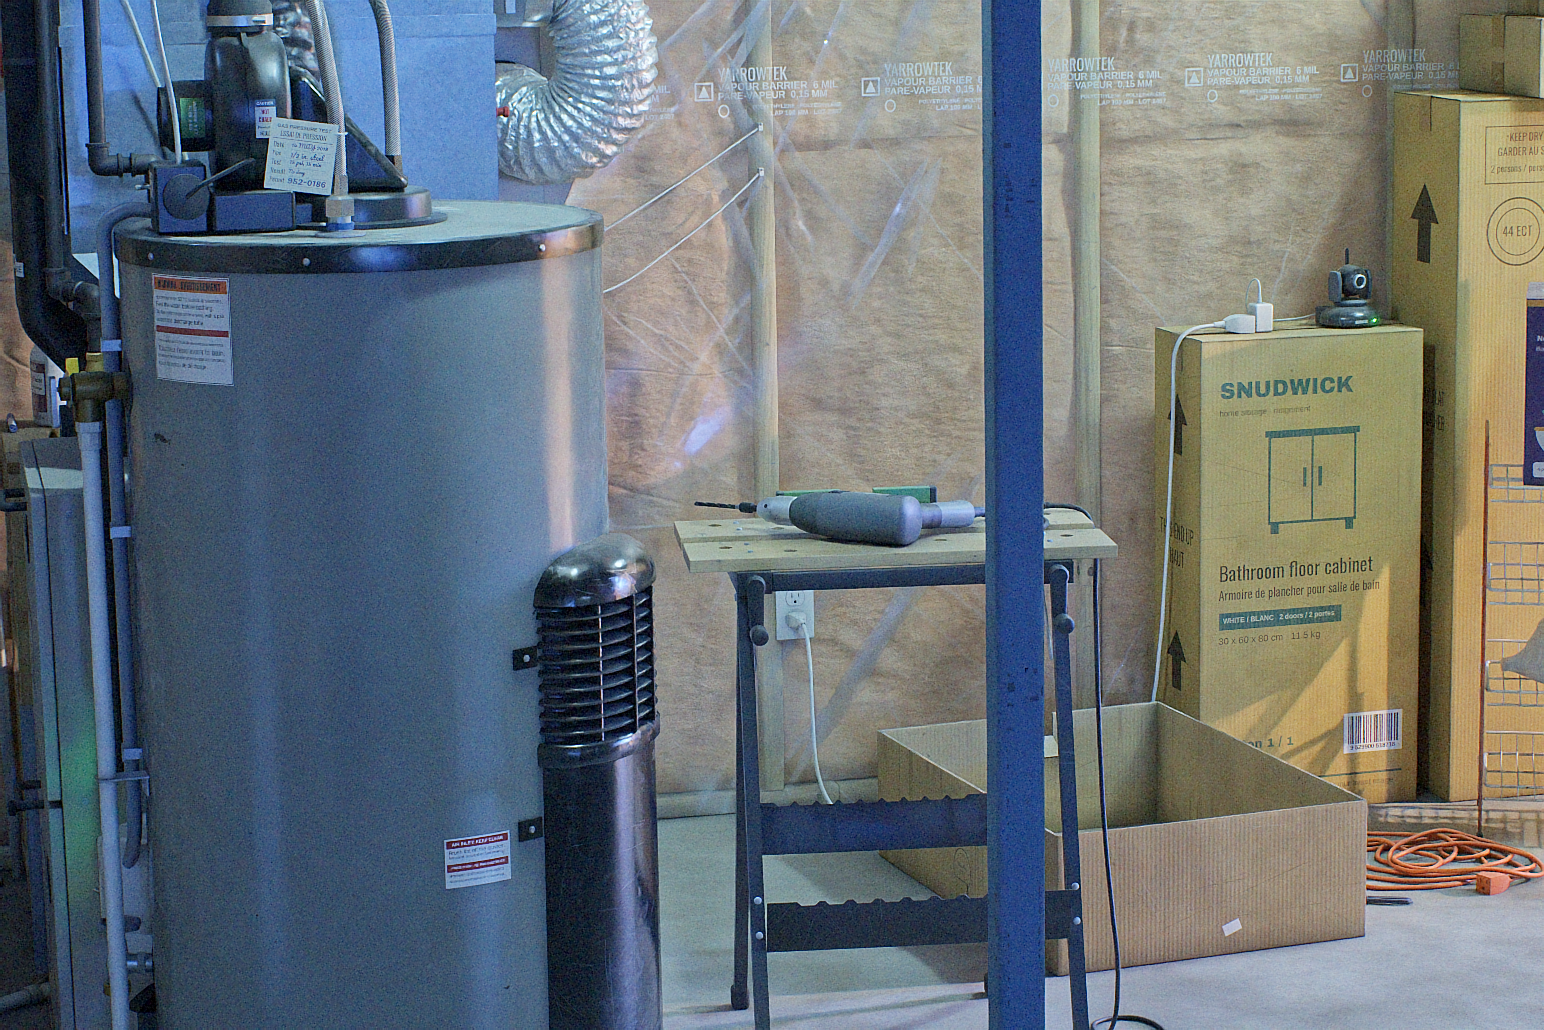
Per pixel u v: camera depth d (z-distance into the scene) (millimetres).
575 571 4168
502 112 4910
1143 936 5447
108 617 4696
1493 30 6306
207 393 4073
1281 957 5487
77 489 4751
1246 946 5513
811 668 6269
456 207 4463
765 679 6379
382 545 4063
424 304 4029
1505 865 5975
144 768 4325
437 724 4116
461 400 4065
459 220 4280
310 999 4163
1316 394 6223
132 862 4460
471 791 4146
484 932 4182
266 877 4151
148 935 4496
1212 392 6168
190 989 4256
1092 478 6464
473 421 4077
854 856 6110
